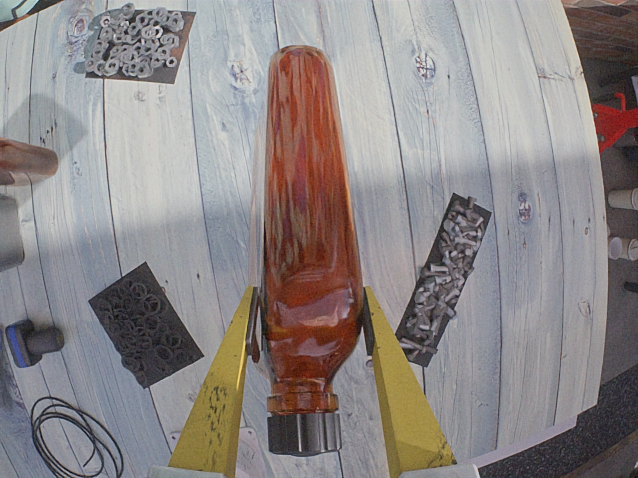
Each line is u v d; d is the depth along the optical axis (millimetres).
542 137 506
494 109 495
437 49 480
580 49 1171
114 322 450
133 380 475
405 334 505
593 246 531
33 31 414
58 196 445
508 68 493
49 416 463
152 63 426
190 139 459
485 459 546
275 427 147
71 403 468
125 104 446
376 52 473
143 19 428
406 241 496
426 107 485
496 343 523
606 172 1337
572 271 529
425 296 491
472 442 536
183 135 458
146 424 482
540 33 494
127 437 480
